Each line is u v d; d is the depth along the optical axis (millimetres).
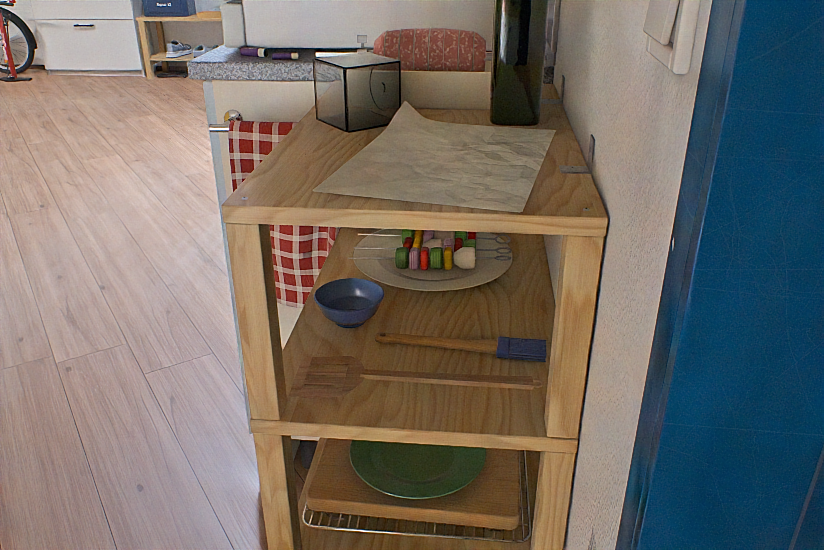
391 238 1120
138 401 1778
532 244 1131
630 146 534
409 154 757
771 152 315
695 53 380
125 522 1419
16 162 3544
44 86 5179
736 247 337
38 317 2155
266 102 1176
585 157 757
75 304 2228
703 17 368
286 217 628
